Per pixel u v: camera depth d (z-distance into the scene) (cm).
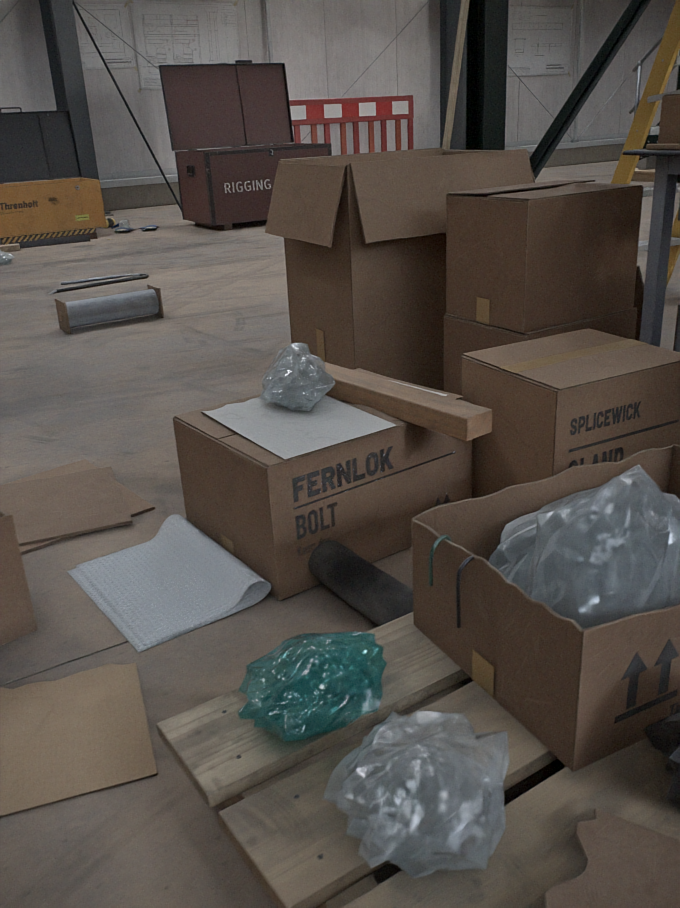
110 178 895.5
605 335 184.3
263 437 158.8
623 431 163.6
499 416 169.0
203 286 459.4
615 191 199.5
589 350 173.8
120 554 176.1
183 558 171.8
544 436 157.8
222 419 169.7
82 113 801.2
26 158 694.2
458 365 220.3
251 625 150.6
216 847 105.0
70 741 123.7
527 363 167.2
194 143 720.9
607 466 136.5
